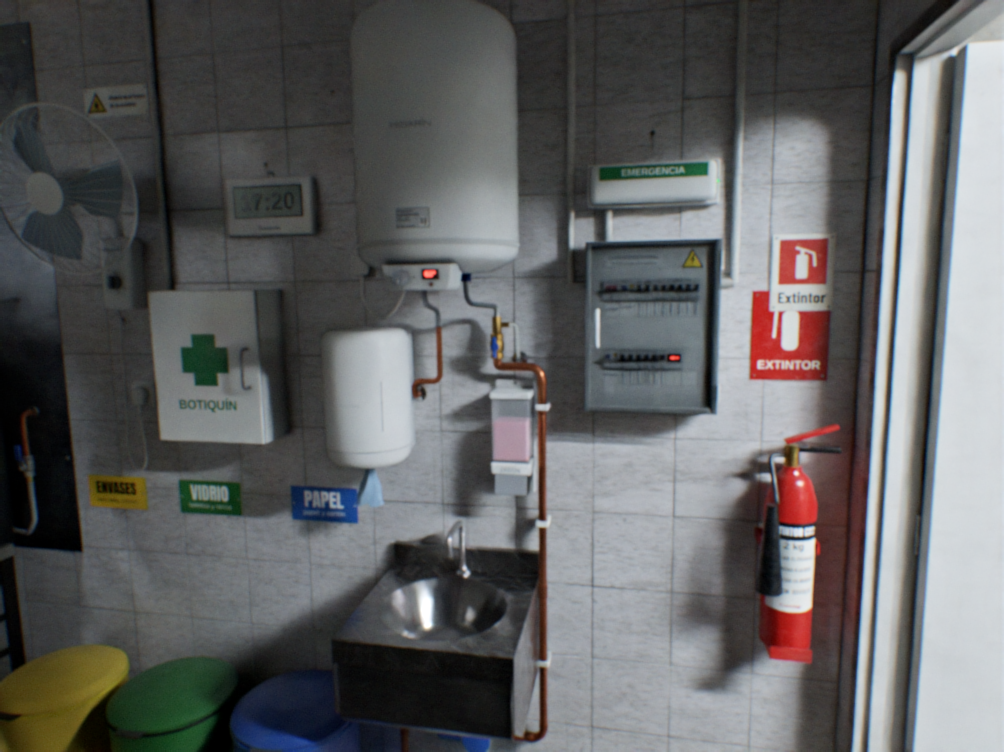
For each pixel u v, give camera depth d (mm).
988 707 1382
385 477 1763
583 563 1681
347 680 1401
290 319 1759
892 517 1395
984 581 1350
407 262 1309
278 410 1744
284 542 1853
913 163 1300
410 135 1248
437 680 1356
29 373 1953
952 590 1362
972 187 1258
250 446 1835
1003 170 1246
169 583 1952
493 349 1568
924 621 1379
